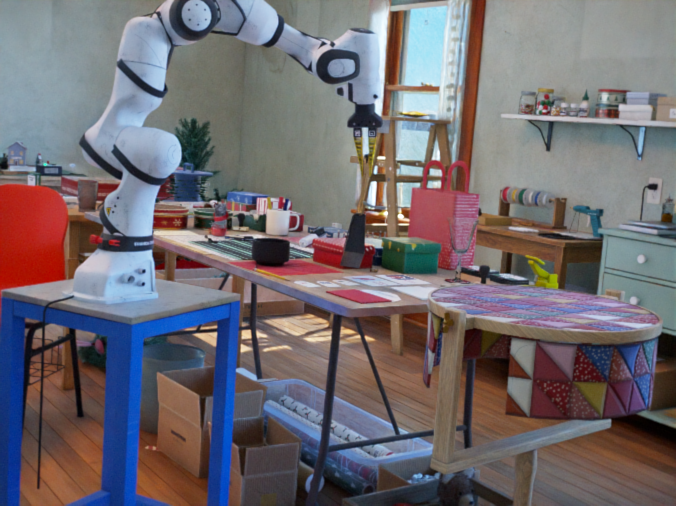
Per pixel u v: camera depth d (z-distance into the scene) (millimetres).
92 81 6713
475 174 5172
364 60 2376
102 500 2497
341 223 6270
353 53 2357
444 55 5273
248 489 2760
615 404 1821
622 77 4339
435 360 2120
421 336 5281
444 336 1818
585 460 3462
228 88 7303
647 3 4221
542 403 1783
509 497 2615
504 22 4966
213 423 2334
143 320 2003
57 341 3293
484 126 5106
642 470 3404
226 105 7316
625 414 1848
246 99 7333
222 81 7266
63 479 2950
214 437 2337
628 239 3791
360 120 2463
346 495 2978
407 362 4684
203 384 3339
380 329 5383
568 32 4603
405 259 2711
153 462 3139
